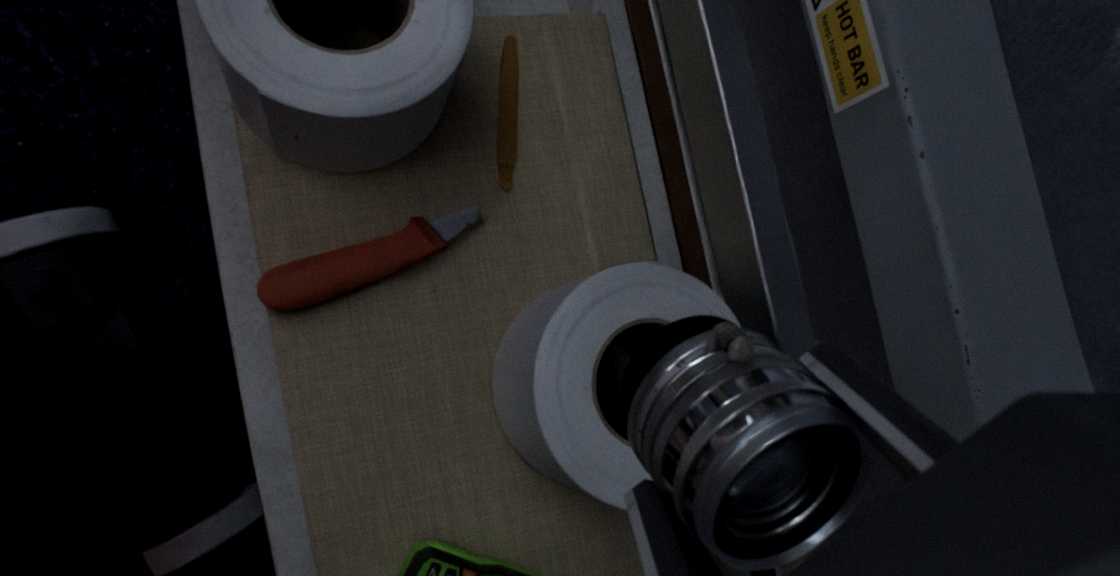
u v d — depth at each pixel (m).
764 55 0.594
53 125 1.119
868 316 0.597
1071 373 0.300
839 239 0.597
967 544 0.086
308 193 0.437
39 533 0.910
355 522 0.420
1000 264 0.293
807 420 0.131
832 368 0.148
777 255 0.443
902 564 0.090
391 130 0.388
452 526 0.443
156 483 0.915
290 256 0.428
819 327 0.575
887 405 0.128
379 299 0.445
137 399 0.949
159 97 1.182
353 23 0.462
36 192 1.098
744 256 0.451
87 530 0.926
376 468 0.430
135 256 1.137
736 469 0.129
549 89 0.511
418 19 0.368
